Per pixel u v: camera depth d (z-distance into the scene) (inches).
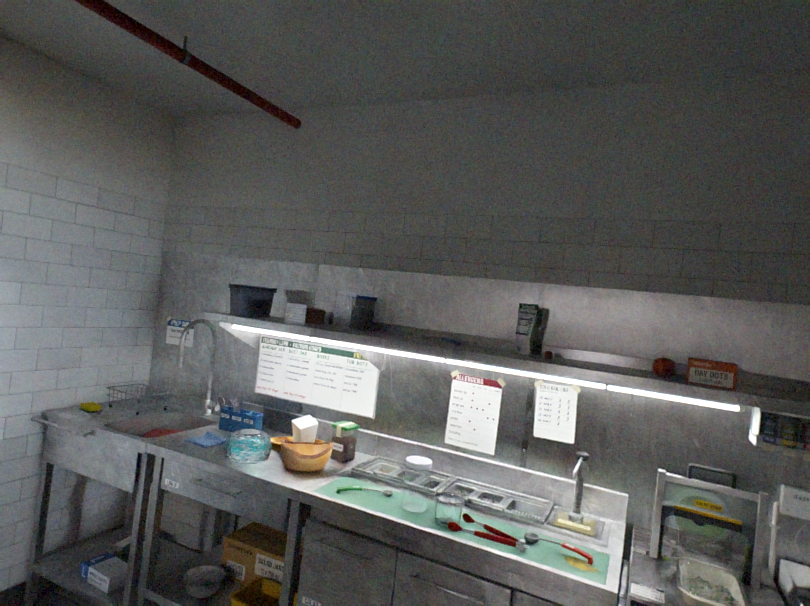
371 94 91.26
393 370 91.12
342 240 97.12
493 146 85.41
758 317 68.80
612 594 54.83
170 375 114.27
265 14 68.90
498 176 84.81
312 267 99.50
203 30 75.38
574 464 77.62
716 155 71.87
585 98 79.57
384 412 91.50
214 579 88.30
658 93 75.31
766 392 61.48
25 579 98.96
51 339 98.08
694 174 72.87
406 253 91.31
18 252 91.69
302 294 100.21
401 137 92.77
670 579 58.85
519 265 82.67
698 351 71.48
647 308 74.37
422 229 90.20
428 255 89.49
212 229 111.25
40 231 94.47
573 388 78.03
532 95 83.05
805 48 63.64
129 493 114.60
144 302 114.71
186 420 106.15
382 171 94.12
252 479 75.78
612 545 66.12
